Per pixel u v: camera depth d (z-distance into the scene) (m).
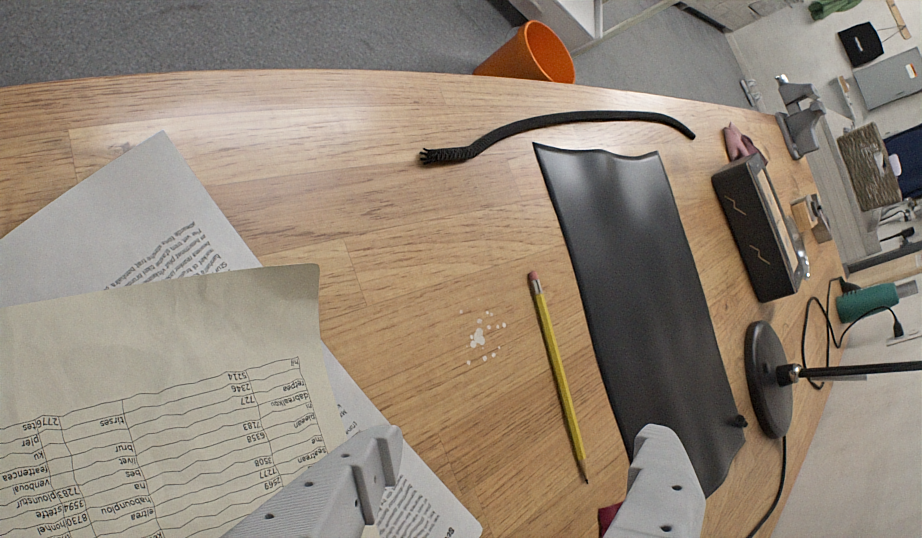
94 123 0.264
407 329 0.378
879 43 4.452
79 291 0.241
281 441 0.295
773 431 0.761
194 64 1.321
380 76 0.422
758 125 1.237
